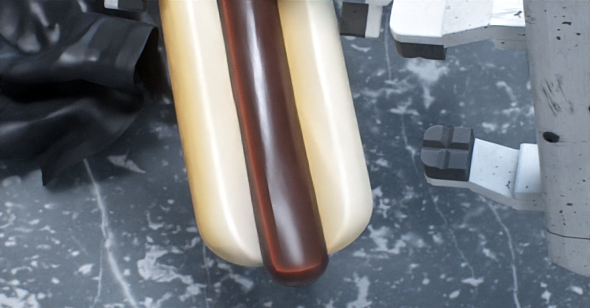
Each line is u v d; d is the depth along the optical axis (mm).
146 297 757
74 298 756
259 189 550
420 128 779
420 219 770
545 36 484
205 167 552
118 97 751
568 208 578
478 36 506
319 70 563
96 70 725
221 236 543
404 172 774
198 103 559
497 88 785
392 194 772
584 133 530
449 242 768
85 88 751
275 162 552
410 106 781
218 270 761
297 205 545
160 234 764
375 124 779
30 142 743
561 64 495
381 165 775
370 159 775
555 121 526
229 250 544
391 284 763
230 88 570
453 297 763
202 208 550
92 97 745
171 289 758
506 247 769
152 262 761
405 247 767
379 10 565
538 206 598
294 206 545
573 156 544
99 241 762
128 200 766
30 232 761
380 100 781
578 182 560
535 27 482
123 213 765
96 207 765
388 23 790
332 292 761
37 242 760
